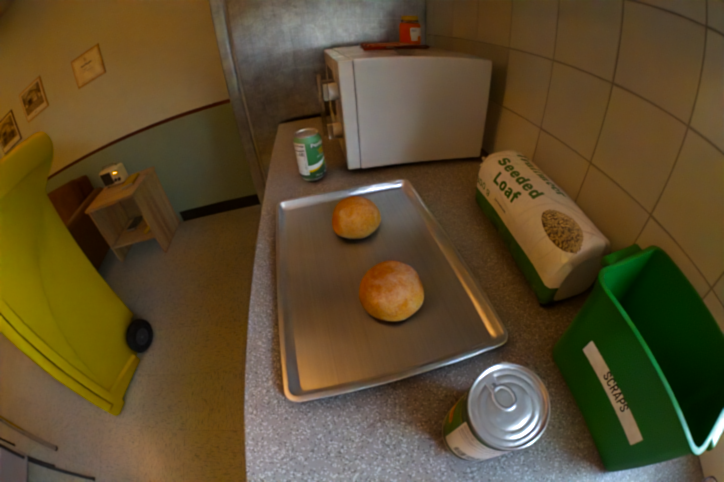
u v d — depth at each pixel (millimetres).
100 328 1004
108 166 1609
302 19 775
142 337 1267
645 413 140
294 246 491
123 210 1946
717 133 115
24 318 557
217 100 1618
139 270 1801
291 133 919
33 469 538
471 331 348
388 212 541
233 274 1710
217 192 2109
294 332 368
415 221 516
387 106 558
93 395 859
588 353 231
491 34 526
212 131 1762
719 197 137
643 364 152
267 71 887
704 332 149
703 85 110
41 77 919
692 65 113
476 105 578
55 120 1217
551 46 367
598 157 355
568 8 279
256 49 819
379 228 509
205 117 1677
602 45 255
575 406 251
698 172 166
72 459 728
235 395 1148
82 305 903
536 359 308
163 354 1296
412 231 497
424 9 795
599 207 378
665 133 206
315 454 256
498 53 532
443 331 353
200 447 952
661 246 254
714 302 154
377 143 617
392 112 569
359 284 420
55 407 927
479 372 310
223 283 1659
